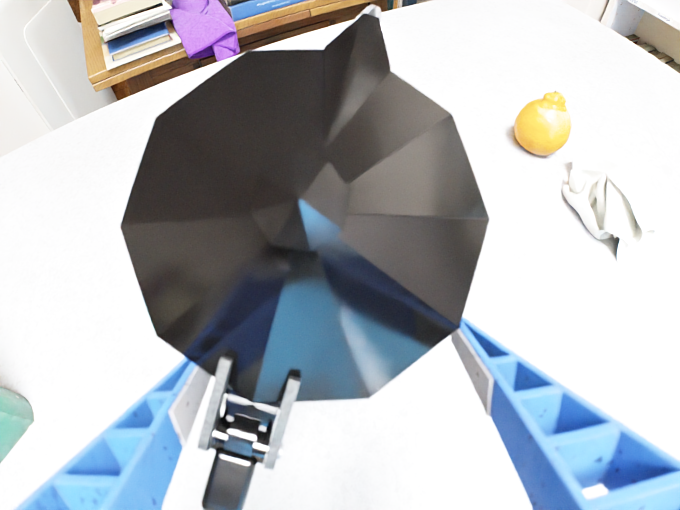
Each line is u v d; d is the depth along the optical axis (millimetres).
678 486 51
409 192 102
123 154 490
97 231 422
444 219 105
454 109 515
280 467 291
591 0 821
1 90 772
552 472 61
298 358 103
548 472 63
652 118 512
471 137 484
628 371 319
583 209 394
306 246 73
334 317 100
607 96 538
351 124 100
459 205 108
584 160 432
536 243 395
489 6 700
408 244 102
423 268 104
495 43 616
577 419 77
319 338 102
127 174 469
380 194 98
